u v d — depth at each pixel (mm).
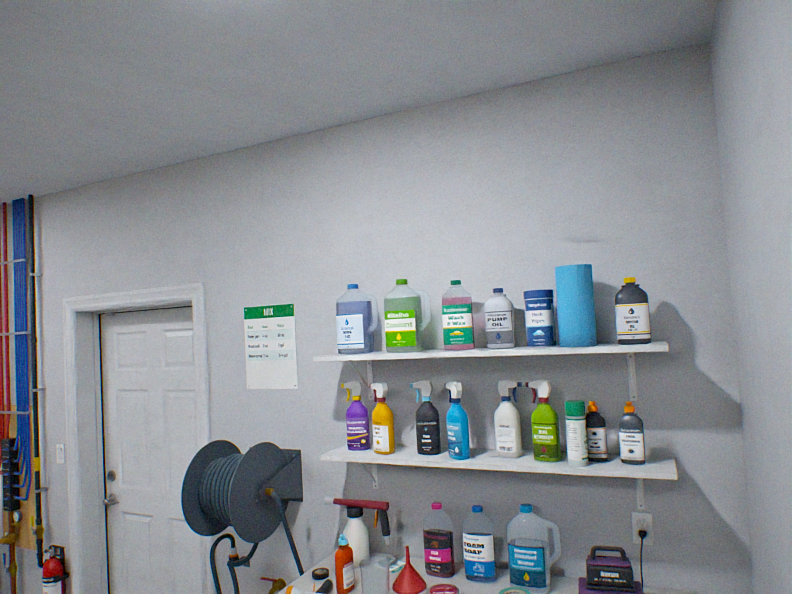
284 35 1741
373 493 2420
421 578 2046
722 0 1564
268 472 2393
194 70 1935
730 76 1542
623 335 1868
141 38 1708
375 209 2444
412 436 2349
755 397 1539
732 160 1627
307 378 2574
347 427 2321
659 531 1949
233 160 2784
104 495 3335
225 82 2041
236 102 2222
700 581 1891
